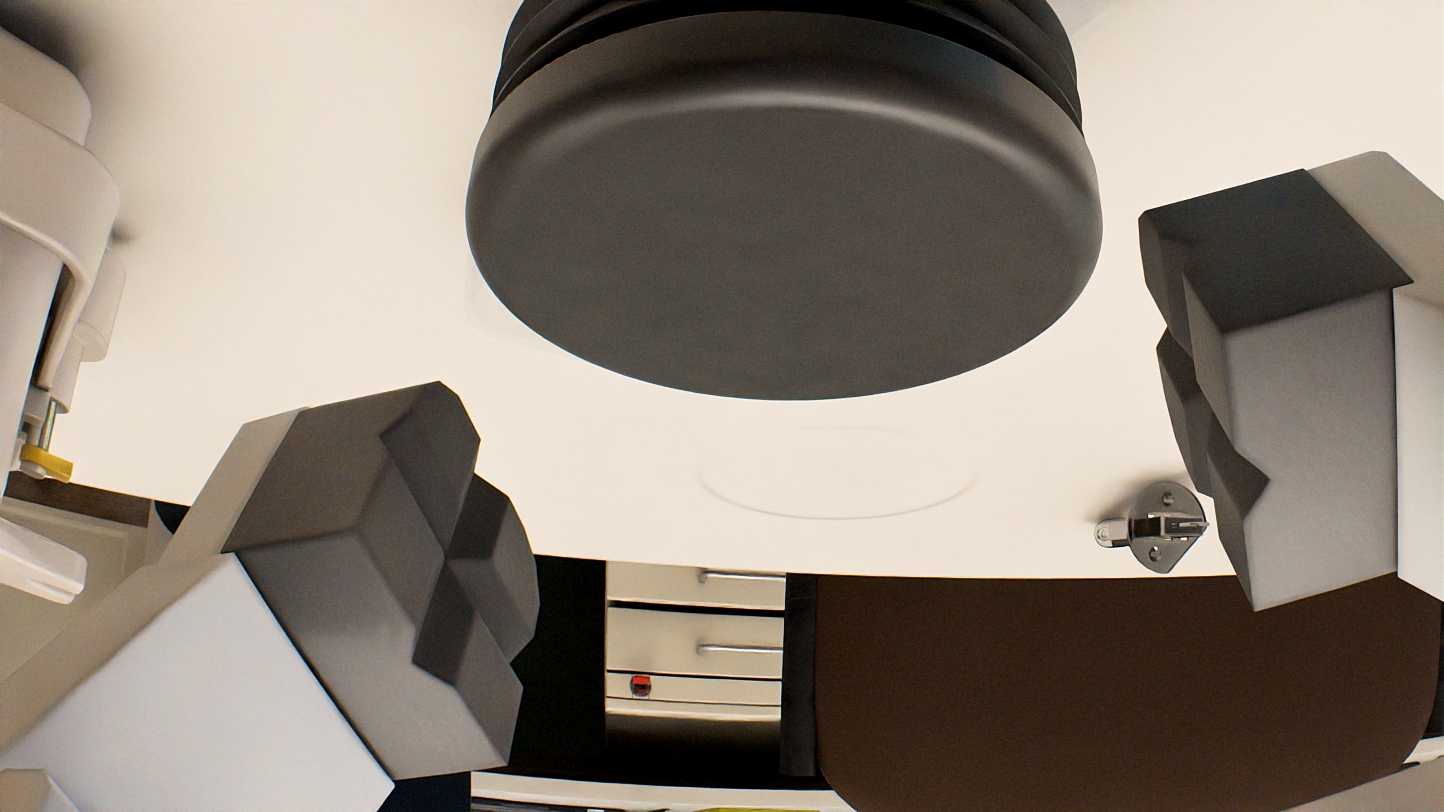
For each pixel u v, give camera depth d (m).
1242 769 0.615
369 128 0.150
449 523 0.061
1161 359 0.072
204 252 0.171
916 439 0.265
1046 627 0.583
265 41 0.131
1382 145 0.180
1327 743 0.645
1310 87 0.166
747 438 0.257
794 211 0.102
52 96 0.115
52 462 0.137
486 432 0.246
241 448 0.057
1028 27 0.108
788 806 1.425
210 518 0.051
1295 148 0.179
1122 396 0.255
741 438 0.257
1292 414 0.055
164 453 0.251
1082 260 0.114
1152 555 0.301
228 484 0.054
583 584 2.244
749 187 0.098
